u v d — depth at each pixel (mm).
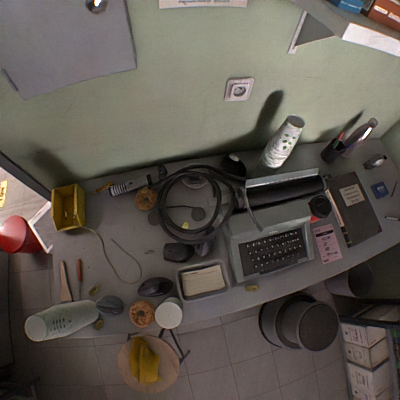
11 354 1039
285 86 551
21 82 292
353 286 1234
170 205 756
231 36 381
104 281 649
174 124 633
